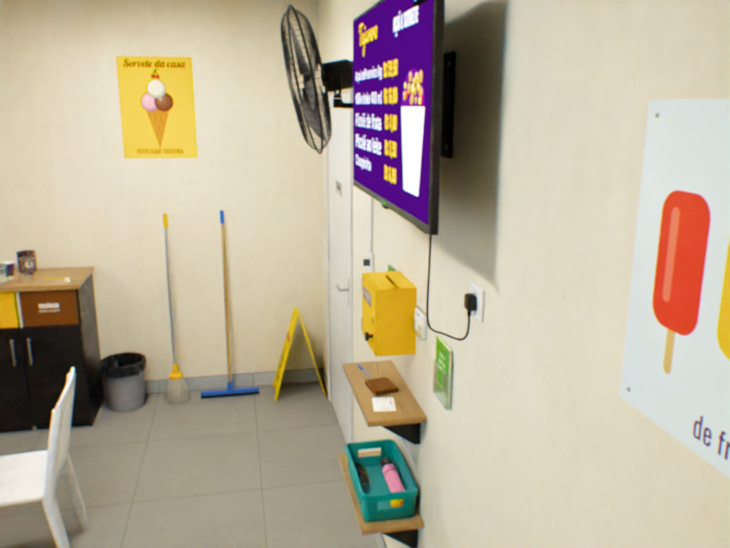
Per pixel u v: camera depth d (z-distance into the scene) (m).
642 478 1.019
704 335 0.862
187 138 4.386
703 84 0.849
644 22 0.963
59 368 4.112
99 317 4.549
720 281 0.829
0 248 4.318
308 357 4.924
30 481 2.852
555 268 1.268
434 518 2.173
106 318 4.560
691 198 0.875
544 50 1.272
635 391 1.020
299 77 4.442
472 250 1.711
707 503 0.877
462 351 1.823
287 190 4.603
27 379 4.102
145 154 4.357
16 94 4.126
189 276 4.606
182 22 4.219
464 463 1.849
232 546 3.105
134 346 4.644
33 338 4.038
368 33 2.004
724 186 0.815
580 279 1.177
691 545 0.913
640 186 0.991
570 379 1.229
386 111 1.818
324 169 4.423
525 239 1.394
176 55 4.257
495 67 1.510
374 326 2.277
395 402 2.309
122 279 4.520
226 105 4.390
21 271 4.246
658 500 0.982
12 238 4.318
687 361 0.897
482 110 1.599
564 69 1.199
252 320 4.771
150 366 4.700
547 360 1.318
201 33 4.257
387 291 2.241
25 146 4.206
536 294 1.354
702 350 0.867
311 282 4.793
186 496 3.501
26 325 4.016
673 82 0.906
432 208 1.458
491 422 1.633
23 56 4.085
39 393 4.124
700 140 0.853
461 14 1.713
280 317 4.808
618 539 1.093
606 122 1.073
